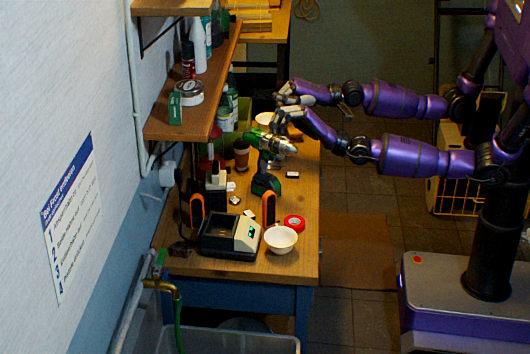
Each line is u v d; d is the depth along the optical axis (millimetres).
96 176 1428
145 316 1812
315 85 2572
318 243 2033
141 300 1847
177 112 1787
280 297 1988
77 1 1268
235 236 1962
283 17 2773
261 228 2111
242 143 2365
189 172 2430
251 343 2009
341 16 4477
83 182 1346
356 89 2534
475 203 3429
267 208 2071
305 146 2535
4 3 968
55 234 1206
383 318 2952
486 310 2553
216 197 2148
